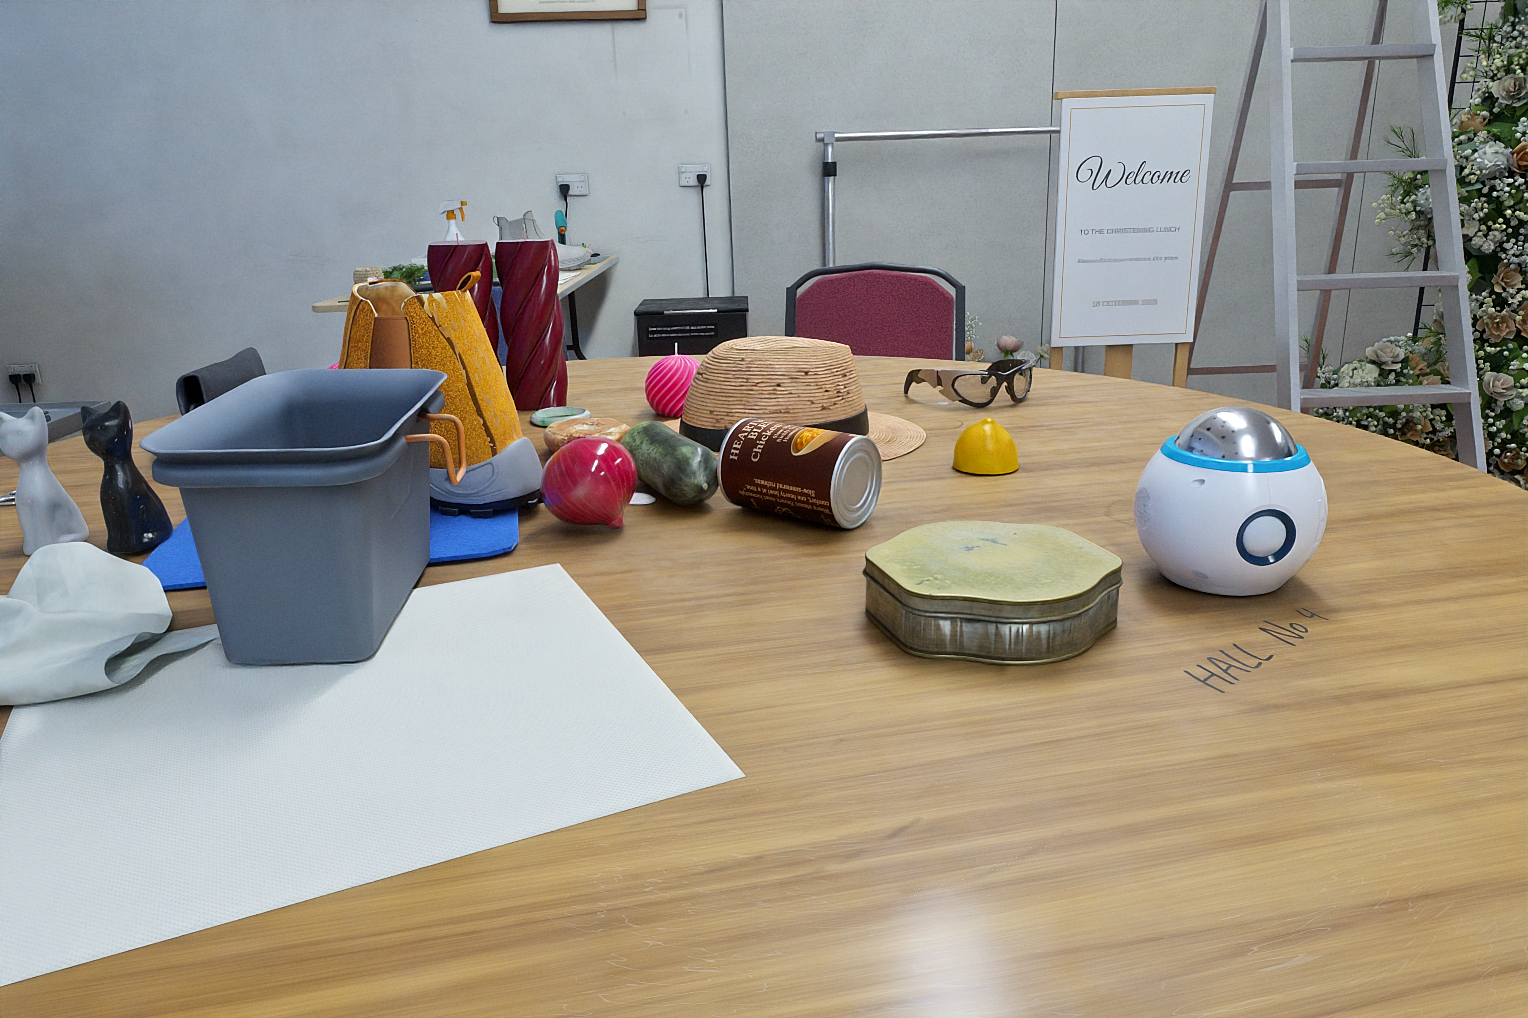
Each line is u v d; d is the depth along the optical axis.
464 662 0.635
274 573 0.607
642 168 4.000
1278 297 2.451
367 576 0.619
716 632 0.669
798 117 3.929
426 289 2.296
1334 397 2.386
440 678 0.616
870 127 3.944
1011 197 4.029
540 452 1.109
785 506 0.854
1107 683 0.593
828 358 1.086
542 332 1.282
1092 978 0.379
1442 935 0.397
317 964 0.394
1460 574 0.736
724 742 0.541
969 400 1.264
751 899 0.424
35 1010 0.375
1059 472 0.997
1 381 4.189
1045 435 1.133
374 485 0.621
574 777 0.512
